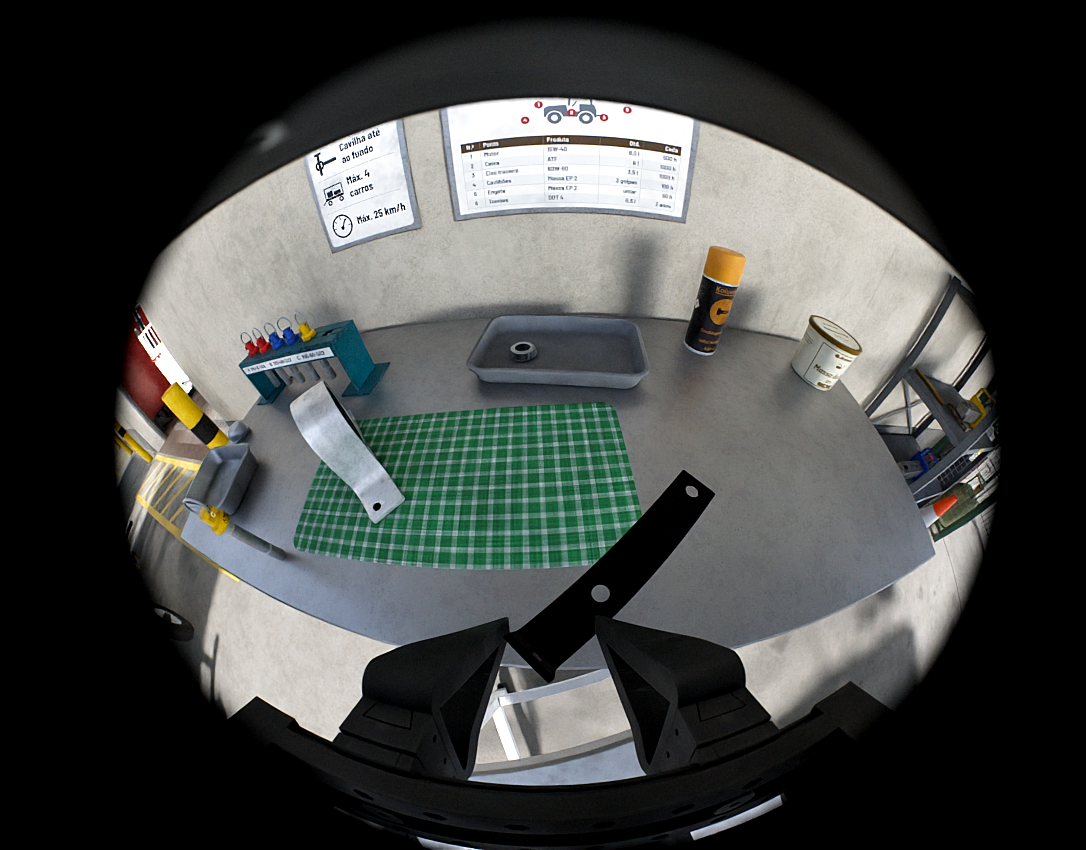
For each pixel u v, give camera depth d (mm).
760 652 748
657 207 376
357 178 296
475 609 226
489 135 277
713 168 301
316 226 355
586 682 626
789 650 722
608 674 639
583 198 375
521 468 324
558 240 449
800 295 467
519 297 550
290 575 222
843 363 357
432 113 231
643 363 398
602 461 329
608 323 487
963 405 312
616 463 327
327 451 235
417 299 539
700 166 303
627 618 220
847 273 384
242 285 402
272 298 462
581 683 624
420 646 64
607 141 287
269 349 359
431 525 278
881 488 276
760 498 290
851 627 697
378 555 252
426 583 239
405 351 496
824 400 406
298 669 643
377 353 502
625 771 169
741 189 320
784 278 445
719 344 503
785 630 188
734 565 243
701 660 50
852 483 289
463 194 362
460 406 392
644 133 267
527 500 299
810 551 238
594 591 238
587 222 418
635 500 296
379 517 273
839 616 752
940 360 454
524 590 240
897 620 613
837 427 361
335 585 225
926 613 541
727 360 467
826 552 233
